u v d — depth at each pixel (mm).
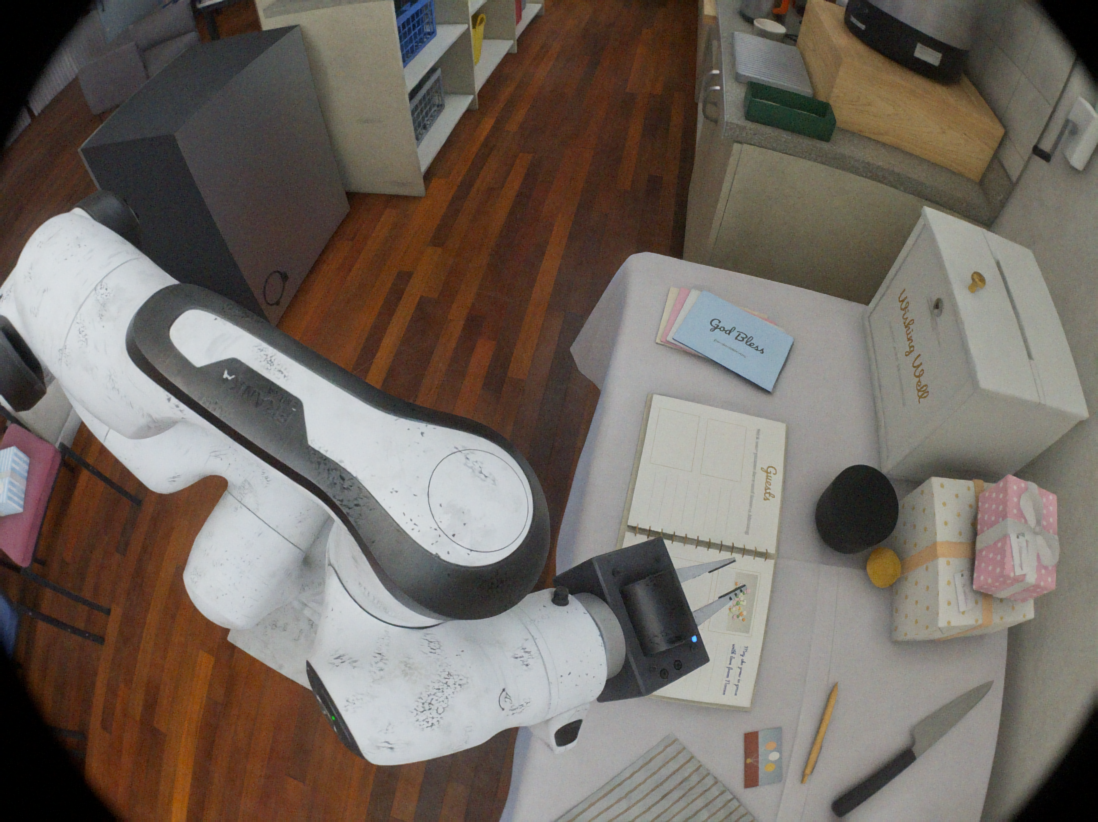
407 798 1071
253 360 241
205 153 1152
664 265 916
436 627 310
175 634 1222
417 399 1632
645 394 793
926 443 630
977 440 599
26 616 1129
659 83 2590
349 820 1019
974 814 444
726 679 586
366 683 259
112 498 1412
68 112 3238
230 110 1182
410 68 1778
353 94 1678
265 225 1530
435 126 2197
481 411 1617
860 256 1070
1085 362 562
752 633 614
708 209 1222
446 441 257
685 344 822
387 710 255
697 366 818
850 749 537
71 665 1089
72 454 1101
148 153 1071
